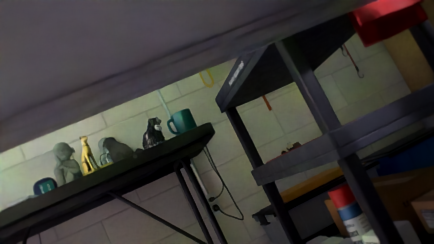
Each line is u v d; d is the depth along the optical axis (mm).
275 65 1351
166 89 2194
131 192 2056
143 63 756
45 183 1719
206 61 782
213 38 794
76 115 728
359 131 1011
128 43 647
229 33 800
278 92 2285
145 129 2133
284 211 1663
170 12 611
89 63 652
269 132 2228
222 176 2140
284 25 821
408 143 1915
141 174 1529
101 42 603
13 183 1984
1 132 712
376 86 2382
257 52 1171
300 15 841
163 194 2077
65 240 1965
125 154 1613
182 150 1570
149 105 2162
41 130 718
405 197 1261
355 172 1000
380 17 984
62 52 578
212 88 2233
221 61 815
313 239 1623
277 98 2276
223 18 725
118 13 546
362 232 1211
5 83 589
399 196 1258
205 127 1543
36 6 453
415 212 1255
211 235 2069
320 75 2345
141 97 2165
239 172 2158
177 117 1623
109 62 683
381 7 985
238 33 803
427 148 1904
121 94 746
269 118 2245
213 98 2222
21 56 538
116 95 744
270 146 2212
